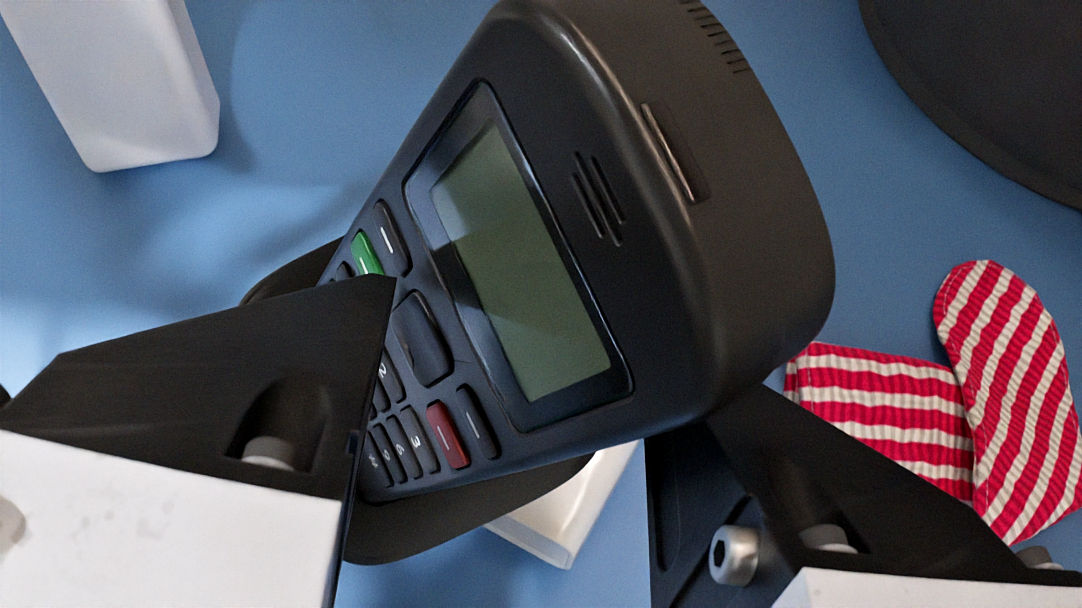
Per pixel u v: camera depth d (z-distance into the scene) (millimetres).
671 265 77
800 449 100
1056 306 353
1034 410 319
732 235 78
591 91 78
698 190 77
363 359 96
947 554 82
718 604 89
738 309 78
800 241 83
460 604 284
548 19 81
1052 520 291
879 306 349
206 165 369
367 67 401
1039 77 333
